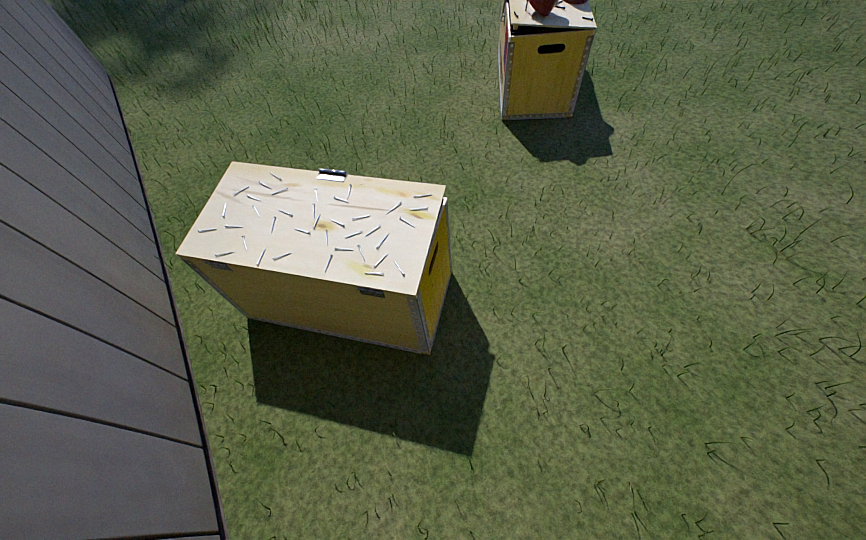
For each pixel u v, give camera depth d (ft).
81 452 2.086
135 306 3.313
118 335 2.879
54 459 1.942
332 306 3.103
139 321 3.241
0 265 2.301
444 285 3.691
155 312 3.575
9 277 2.304
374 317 3.079
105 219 3.699
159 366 3.160
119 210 4.092
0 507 1.665
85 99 5.129
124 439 2.392
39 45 4.854
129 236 3.958
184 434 2.977
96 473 2.102
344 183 3.125
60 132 3.933
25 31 4.743
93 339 2.615
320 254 2.823
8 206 2.643
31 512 1.748
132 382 2.735
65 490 1.914
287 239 2.924
